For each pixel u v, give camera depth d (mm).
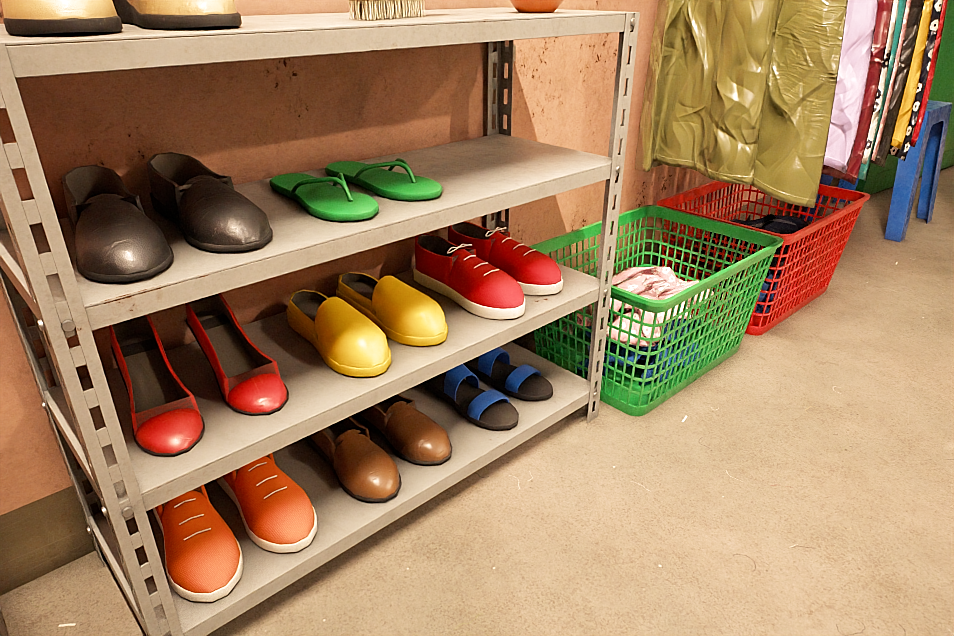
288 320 1119
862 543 1106
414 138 1251
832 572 1051
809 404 1470
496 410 1289
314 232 834
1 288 875
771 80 1337
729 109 1352
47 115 845
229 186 852
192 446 826
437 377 1382
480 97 1328
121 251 688
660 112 1523
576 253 1627
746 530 1132
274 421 878
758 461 1295
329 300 1030
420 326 1042
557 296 1226
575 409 1358
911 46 1459
